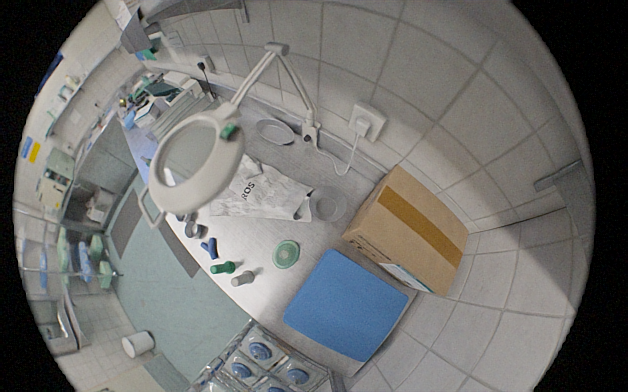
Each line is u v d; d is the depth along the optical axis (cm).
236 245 50.9
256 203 51.6
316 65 31.9
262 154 59.8
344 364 39.3
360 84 30.1
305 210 52.0
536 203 12.8
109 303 96.1
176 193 18.3
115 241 137.4
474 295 24.2
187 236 48.8
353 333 36.2
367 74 26.7
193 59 54.1
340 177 56.8
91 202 118.9
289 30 25.3
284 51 19.9
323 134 52.4
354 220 44.0
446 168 31.1
